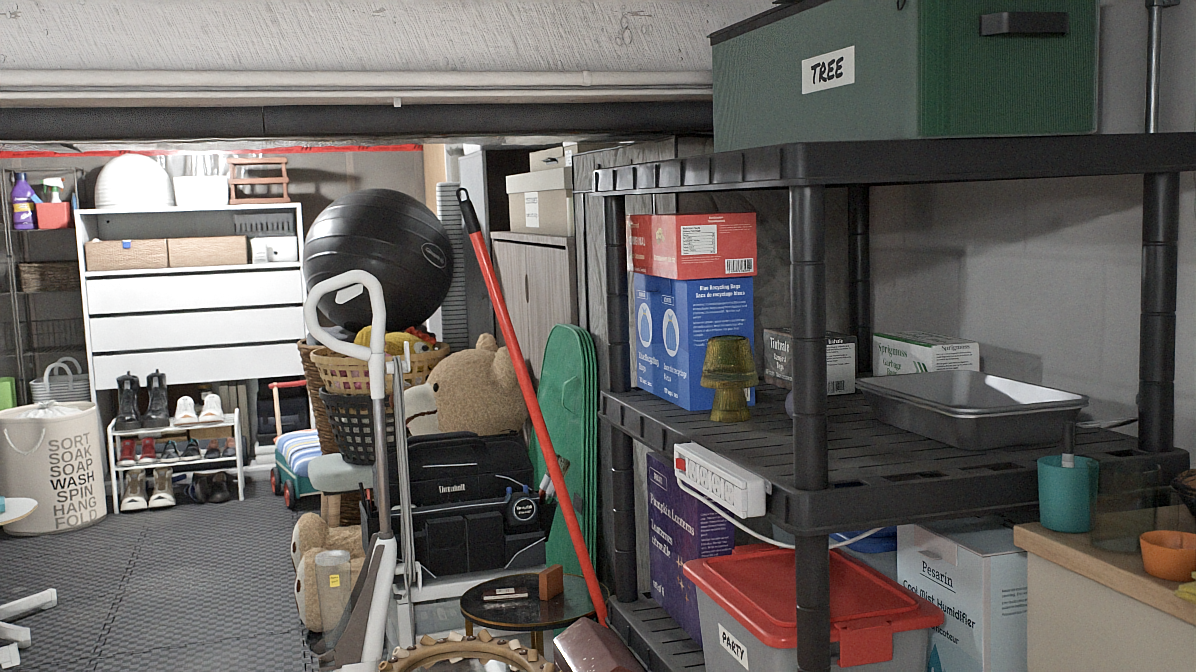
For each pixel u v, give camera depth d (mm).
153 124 1894
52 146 2537
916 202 2396
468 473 2779
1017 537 1475
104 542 4667
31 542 4710
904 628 1605
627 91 2092
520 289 3988
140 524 4918
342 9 1950
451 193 4948
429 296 4613
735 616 1670
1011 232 2099
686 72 2106
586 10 2071
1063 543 1397
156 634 3618
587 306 3320
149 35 1871
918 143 1424
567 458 3138
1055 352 2003
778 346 2231
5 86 1823
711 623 1824
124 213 5896
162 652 3467
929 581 1739
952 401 1925
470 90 2014
